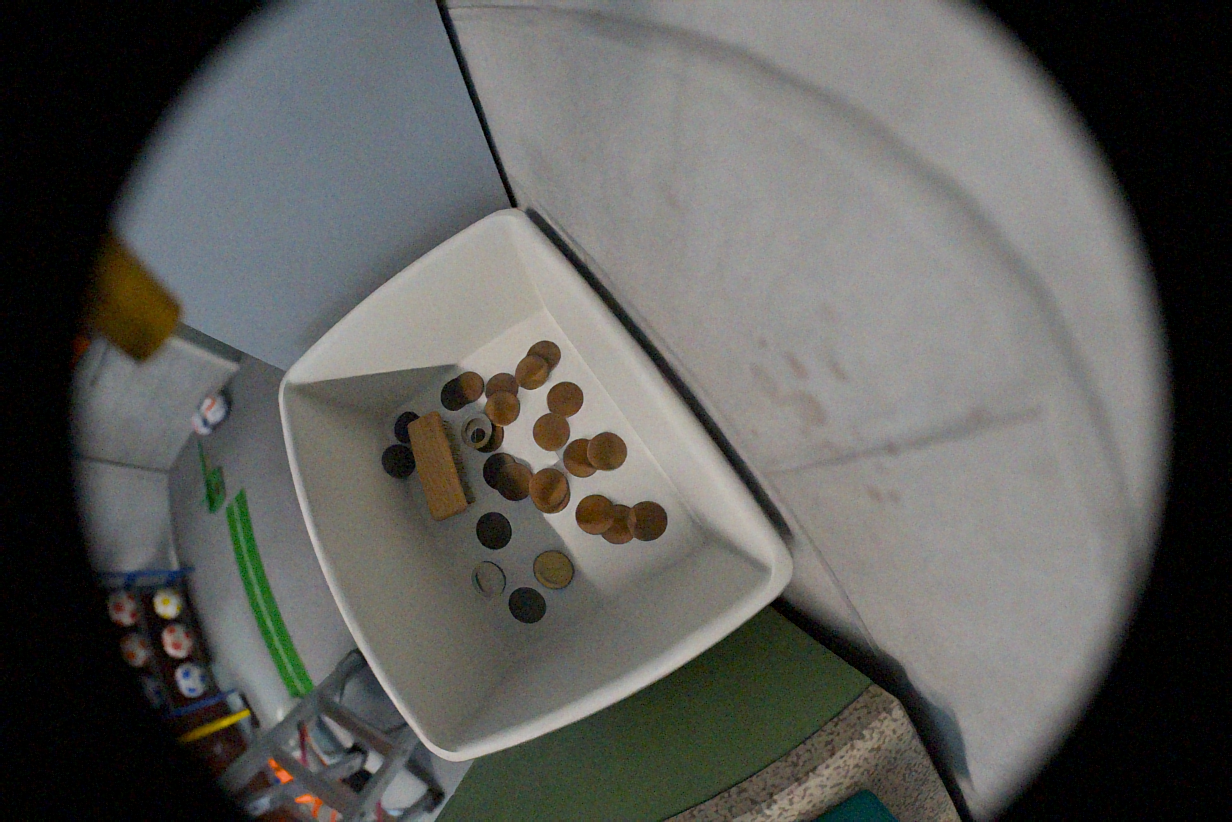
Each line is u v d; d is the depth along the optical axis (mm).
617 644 269
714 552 361
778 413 170
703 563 350
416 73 166
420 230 328
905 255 60
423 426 421
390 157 225
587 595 407
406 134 215
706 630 211
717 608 226
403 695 196
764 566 236
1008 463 55
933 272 55
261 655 840
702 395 258
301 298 276
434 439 415
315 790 315
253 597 920
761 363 157
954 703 103
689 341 219
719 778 163
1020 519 54
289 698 715
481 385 480
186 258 128
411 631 266
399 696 194
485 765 307
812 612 310
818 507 183
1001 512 61
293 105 117
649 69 81
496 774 278
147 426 821
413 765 755
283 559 986
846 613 219
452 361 481
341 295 319
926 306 62
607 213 197
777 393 160
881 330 81
